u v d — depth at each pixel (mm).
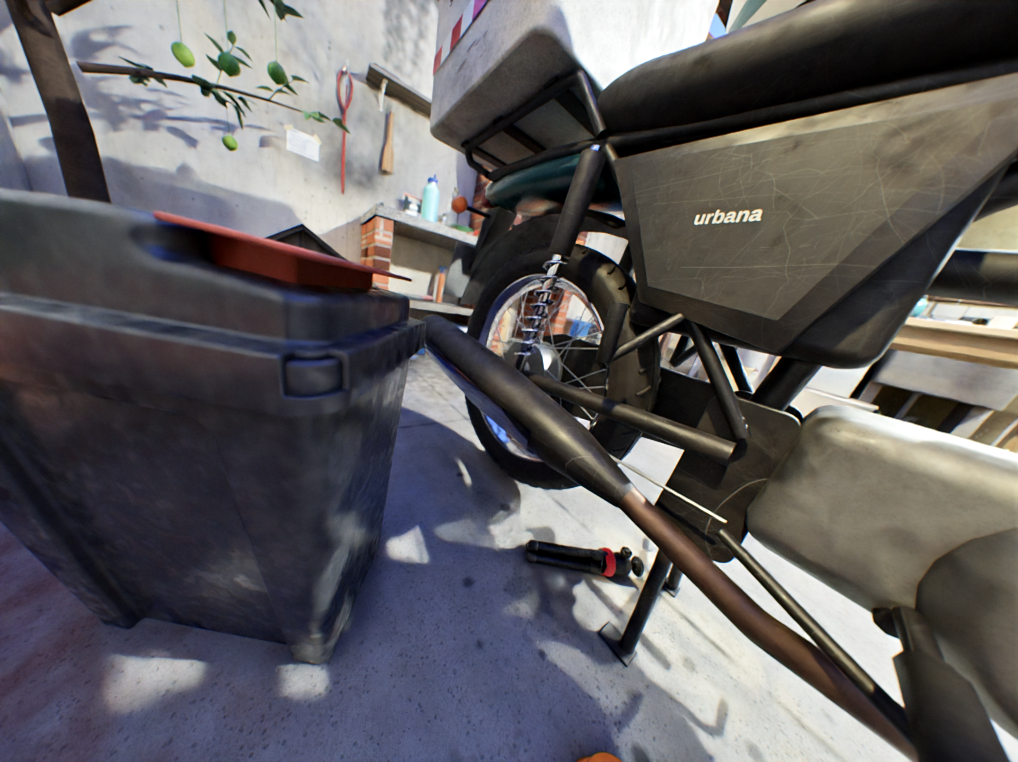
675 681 365
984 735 110
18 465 201
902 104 170
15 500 205
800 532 241
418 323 333
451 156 1678
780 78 214
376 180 1510
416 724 286
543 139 564
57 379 153
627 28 379
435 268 1933
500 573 490
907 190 170
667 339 1742
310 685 298
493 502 669
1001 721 150
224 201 1195
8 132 796
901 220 176
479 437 822
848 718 345
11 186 810
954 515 172
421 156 1585
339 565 274
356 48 1224
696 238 283
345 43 1196
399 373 340
